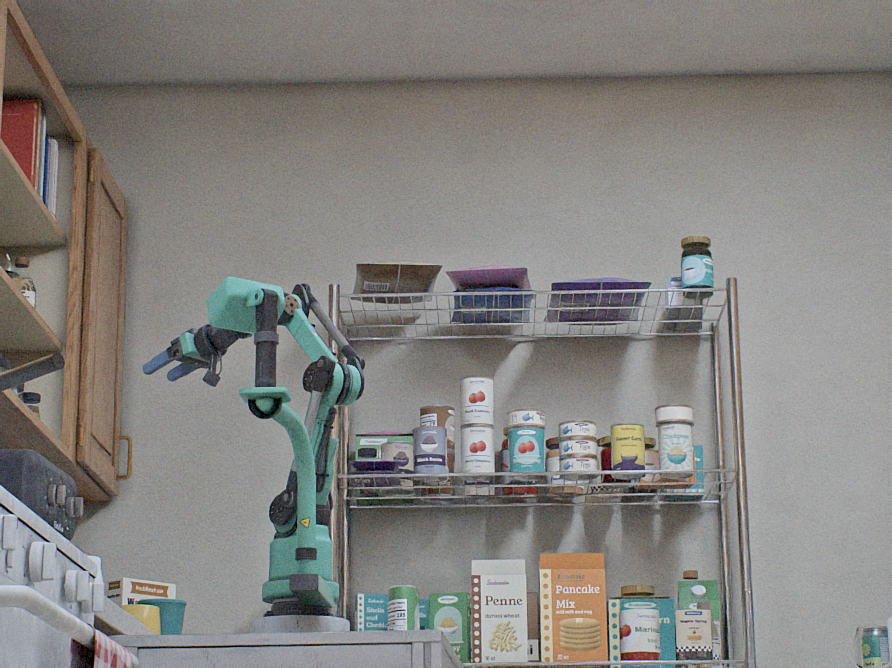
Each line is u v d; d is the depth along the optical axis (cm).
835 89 496.3
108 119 499.4
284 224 490.6
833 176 490.2
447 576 466.1
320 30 470.5
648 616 427.5
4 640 209.4
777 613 461.7
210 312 271.0
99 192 453.5
